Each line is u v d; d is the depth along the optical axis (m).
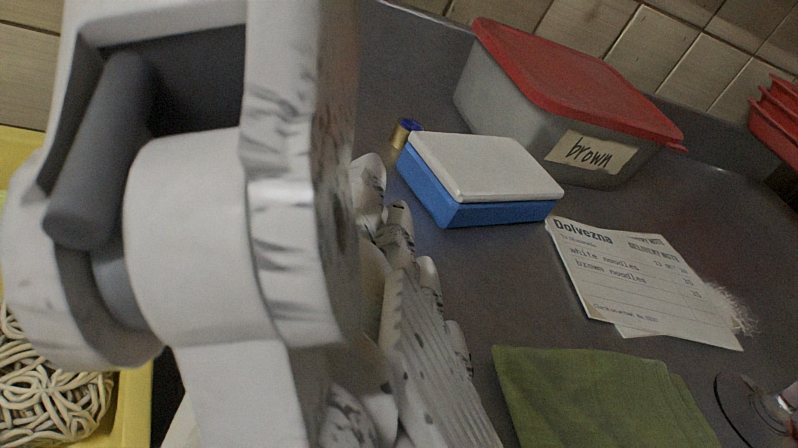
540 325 0.342
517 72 0.432
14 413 0.329
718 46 0.648
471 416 0.075
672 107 0.663
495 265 0.369
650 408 0.321
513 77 0.436
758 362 0.422
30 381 0.337
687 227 0.559
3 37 0.444
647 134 0.469
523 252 0.395
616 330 0.373
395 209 0.182
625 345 0.364
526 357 0.299
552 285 0.380
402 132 0.419
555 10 0.560
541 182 0.414
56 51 0.462
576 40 0.592
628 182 0.580
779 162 0.797
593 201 0.508
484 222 0.390
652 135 0.472
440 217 0.368
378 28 0.498
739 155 0.761
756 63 0.683
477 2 0.532
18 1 0.429
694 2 0.596
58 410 0.342
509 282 0.361
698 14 0.609
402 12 0.494
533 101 0.418
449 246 0.363
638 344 0.372
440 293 0.177
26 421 0.329
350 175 0.148
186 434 0.054
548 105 0.415
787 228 0.702
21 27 0.443
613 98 0.495
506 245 0.392
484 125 0.482
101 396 0.357
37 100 0.486
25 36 0.448
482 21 0.490
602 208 0.505
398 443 0.054
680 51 0.639
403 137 0.420
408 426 0.055
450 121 0.504
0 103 0.479
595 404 0.303
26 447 0.339
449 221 0.367
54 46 0.459
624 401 0.315
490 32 0.475
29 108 0.489
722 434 0.339
